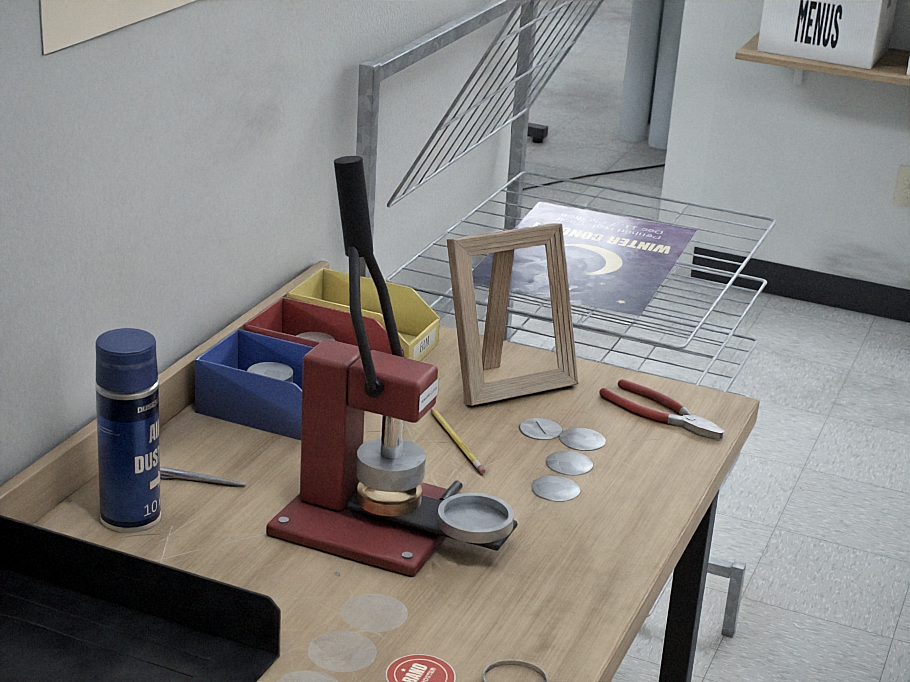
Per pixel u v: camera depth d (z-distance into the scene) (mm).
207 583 1577
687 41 4606
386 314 1740
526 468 1947
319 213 2344
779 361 4358
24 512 1749
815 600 3312
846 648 3165
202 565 1715
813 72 4497
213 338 2087
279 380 1956
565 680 1570
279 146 2181
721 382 4219
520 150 2967
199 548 1745
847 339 4518
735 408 2127
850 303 4698
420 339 2186
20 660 1543
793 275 4735
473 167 2903
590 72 6914
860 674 3090
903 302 4634
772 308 4687
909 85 4097
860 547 3512
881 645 3182
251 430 1993
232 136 2054
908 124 4447
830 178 4589
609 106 6465
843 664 3117
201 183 2007
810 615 3262
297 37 2161
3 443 1734
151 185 1899
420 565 1726
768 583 3360
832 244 4658
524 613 1669
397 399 1707
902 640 3202
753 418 2140
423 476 1774
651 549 1797
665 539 1818
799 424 4027
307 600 1668
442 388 2129
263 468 1910
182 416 2016
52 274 1750
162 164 1912
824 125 4540
